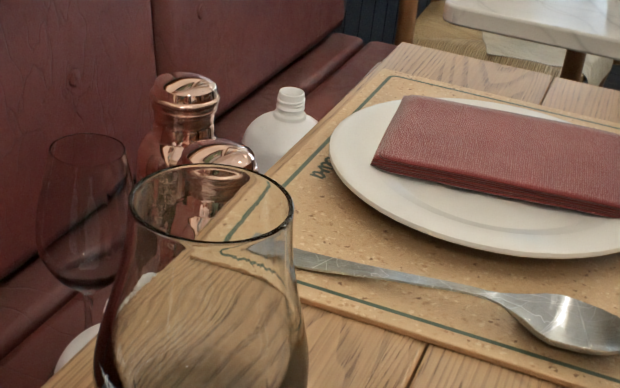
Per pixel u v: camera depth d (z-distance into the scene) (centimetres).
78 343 57.0
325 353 42.4
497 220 52.6
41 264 96.0
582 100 75.5
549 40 94.1
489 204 54.3
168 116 72.7
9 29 84.5
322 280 47.0
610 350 43.4
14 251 90.1
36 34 88.3
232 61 129.8
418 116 60.8
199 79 73.9
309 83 150.5
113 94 102.4
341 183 56.8
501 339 44.2
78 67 95.5
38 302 90.4
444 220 50.7
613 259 52.1
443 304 46.3
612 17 98.6
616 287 49.5
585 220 53.6
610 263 51.7
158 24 111.2
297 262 47.9
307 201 54.3
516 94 74.9
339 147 56.8
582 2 102.8
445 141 57.8
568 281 49.5
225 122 132.5
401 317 44.9
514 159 56.6
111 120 102.8
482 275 49.1
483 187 54.5
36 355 82.9
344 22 206.0
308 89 149.6
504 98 72.7
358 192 52.0
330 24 165.5
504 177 54.5
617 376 42.6
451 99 65.9
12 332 86.3
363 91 70.8
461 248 51.4
